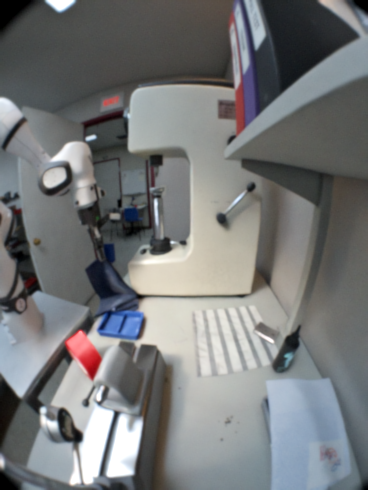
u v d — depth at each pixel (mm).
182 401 296
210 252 572
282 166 298
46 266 1208
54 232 1320
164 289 625
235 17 125
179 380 346
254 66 140
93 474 84
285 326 476
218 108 414
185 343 454
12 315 284
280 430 187
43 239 1168
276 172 303
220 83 390
